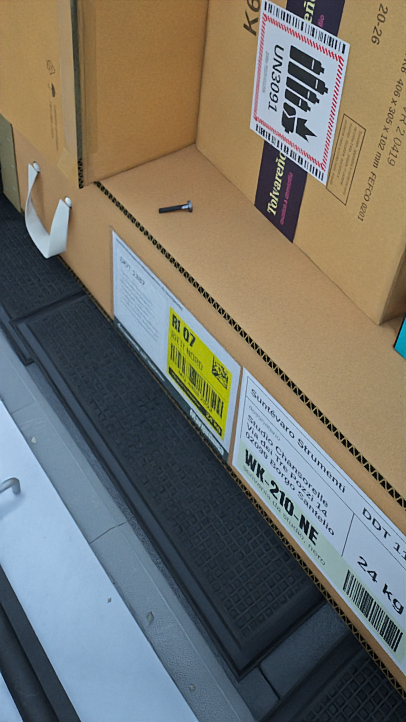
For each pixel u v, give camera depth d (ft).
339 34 1.851
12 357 2.742
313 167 2.099
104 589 2.102
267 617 2.118
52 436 2.482
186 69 2.456
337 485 1.878
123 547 2.217
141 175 2.541
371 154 1.876
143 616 2.078
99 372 2.708
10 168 3.239
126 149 2.485
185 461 2.463
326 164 2.042
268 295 2.126
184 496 2.370
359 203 1.973
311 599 2.164
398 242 1.886
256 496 2.299
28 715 1.860
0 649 1.960
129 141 2.472
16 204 3.346
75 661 1.973
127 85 2.322
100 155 2.419
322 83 1.956
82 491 2.339
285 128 2.162
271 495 2.203
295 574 2.213
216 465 2.460
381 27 1.722
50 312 2.906
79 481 2.364
